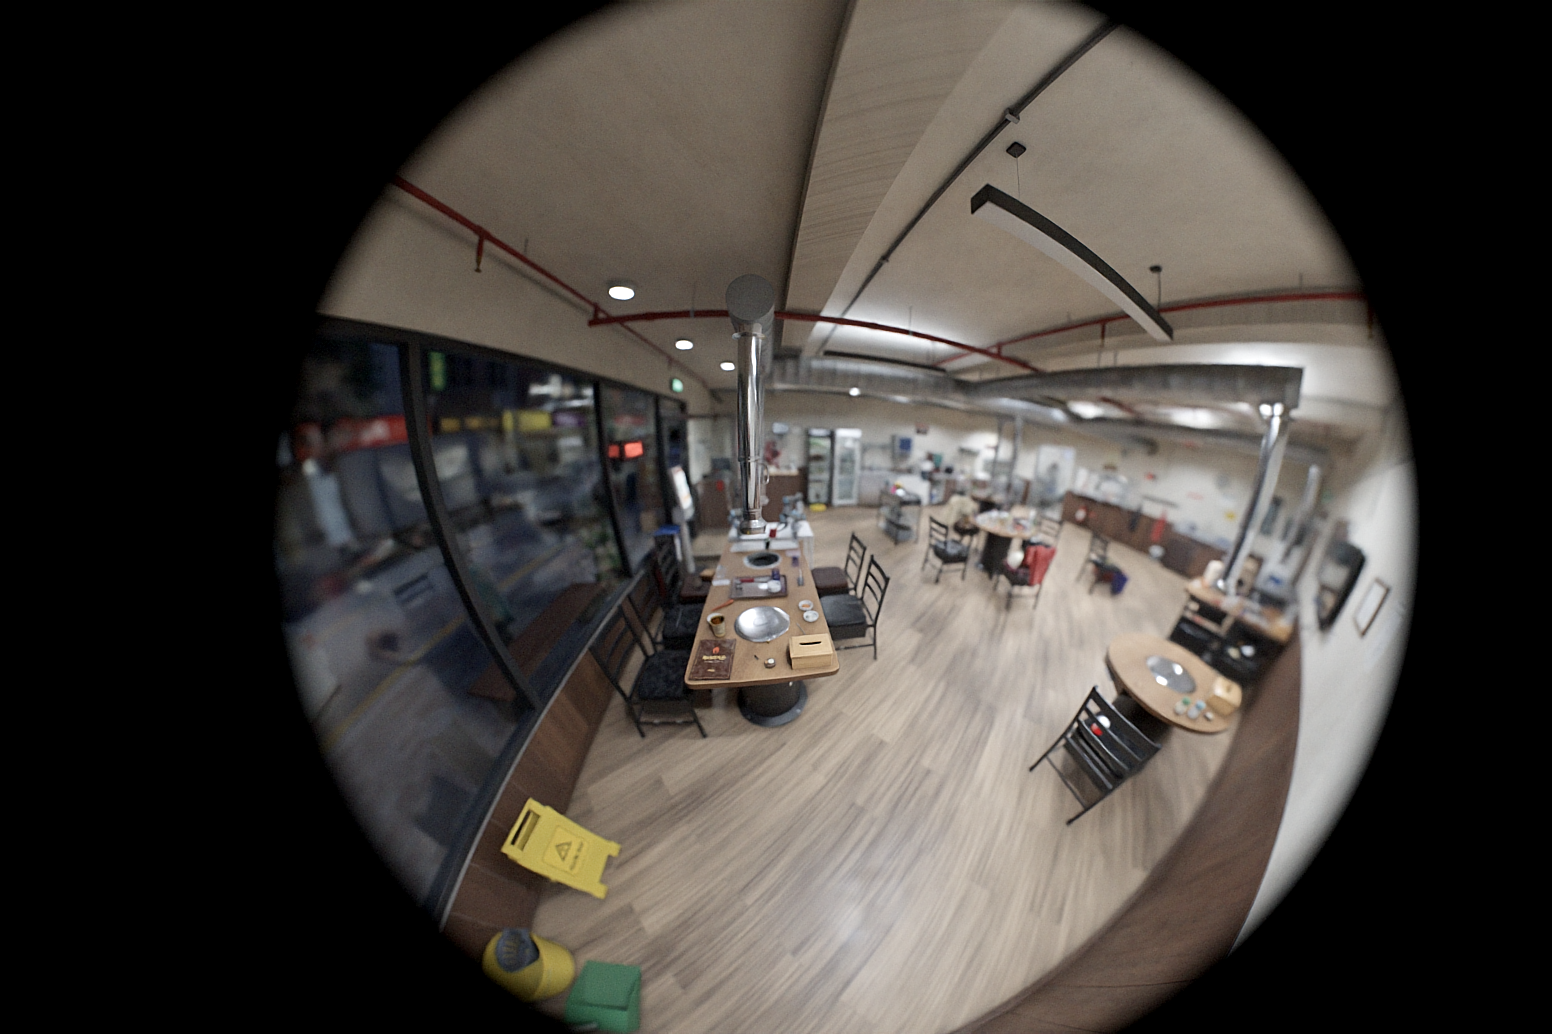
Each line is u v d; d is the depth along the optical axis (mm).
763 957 484
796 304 1406
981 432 7822
